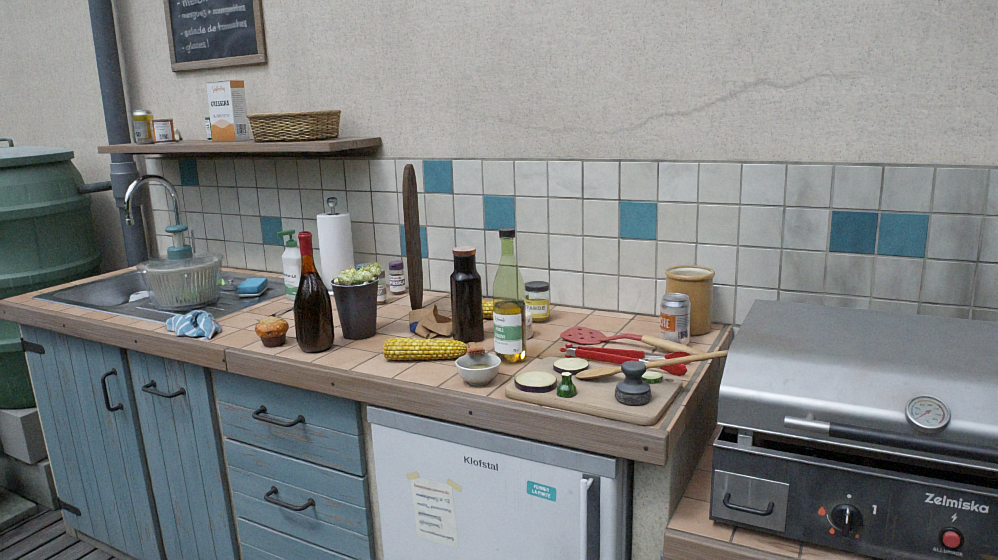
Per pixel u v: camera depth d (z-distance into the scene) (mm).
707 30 1580
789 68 1517
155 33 2455
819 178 1515
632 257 1768
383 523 1531
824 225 1533
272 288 2198
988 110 1357
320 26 2098
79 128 2805
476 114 1916
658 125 1686
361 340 1678
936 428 1000
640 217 1733
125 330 1830
